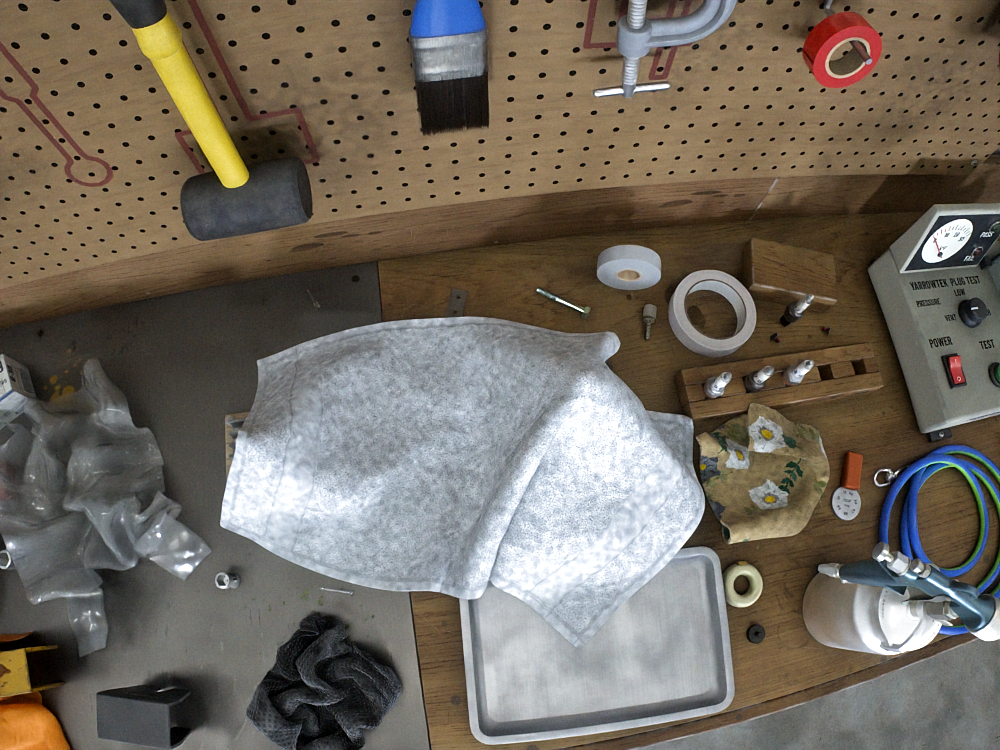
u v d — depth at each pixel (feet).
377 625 1.998
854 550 2.048
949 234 1.984
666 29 1.202
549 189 2.003
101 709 1.642
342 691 1.849
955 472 2.131
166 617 1.993
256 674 1.936
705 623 1.973
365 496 2.043
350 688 1.907
